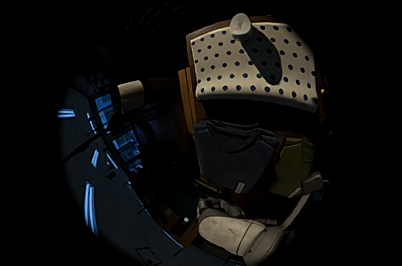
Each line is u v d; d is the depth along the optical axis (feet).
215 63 0.574
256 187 0.954
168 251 2.383
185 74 1.957
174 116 5.427
